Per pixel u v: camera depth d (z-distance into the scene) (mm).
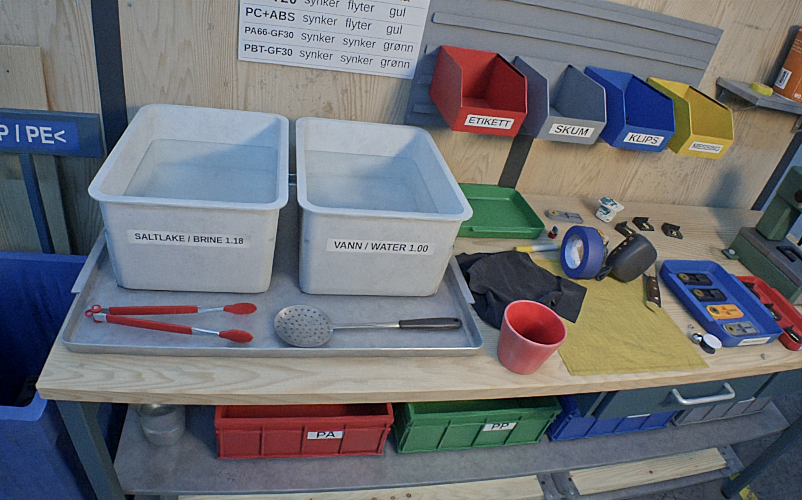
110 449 1189
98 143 993
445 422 1126
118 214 743
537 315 854
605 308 1010
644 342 937
